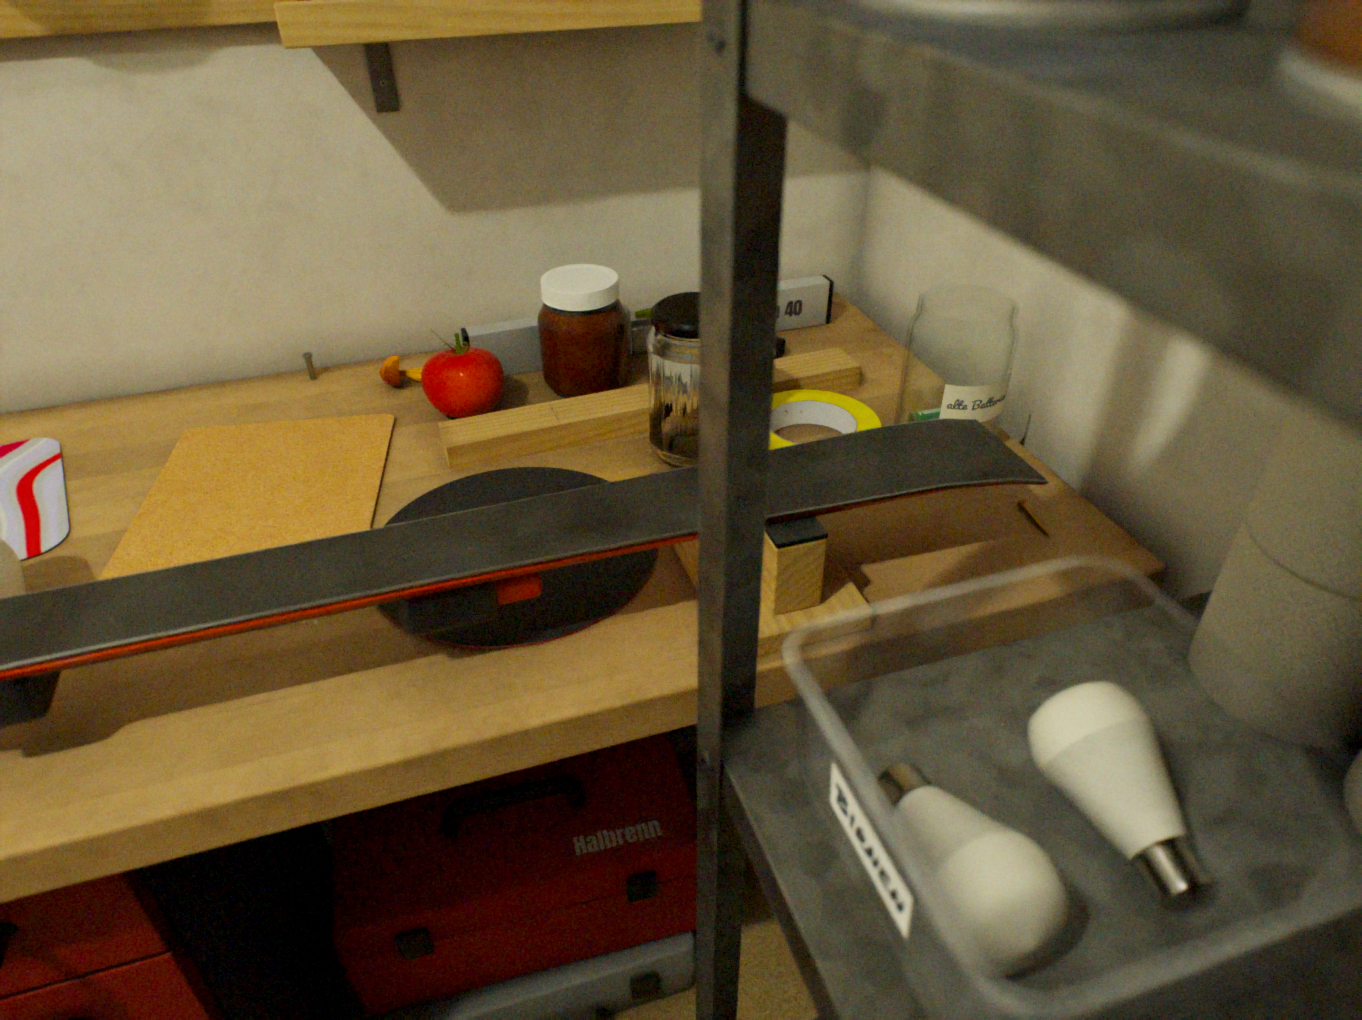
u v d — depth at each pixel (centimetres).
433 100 86.0
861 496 60.8
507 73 86.7
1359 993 38.9
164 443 84.1
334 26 68.2
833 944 41.0
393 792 56.2
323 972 106.6
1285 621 46.9
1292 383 13.2
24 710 51.1
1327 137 13.8
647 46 89.2
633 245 99.9
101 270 85.2
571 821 102.4
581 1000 106.3
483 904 95.3
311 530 72.5
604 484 62.2
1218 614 51.2
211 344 91.9
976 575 67.7
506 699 58.4
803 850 44.8
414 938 94.1
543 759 58.7
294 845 104.7
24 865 50.5
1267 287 13.3
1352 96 14.3
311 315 93.4
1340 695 47.2
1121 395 73.2
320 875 115.9
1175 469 69.3
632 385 92.1
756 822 46.2
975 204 19.5
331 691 59.1
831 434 84.0
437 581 54.5
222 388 92.6
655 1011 111.2
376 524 73.6
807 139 99.3
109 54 76.5
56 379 89.3
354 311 94.5
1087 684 45.4
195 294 88.9
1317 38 15.2
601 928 103.4
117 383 91.2
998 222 18.9
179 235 85.7
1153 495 72.0
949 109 19.7
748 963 115.8
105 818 51.5
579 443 83.0
